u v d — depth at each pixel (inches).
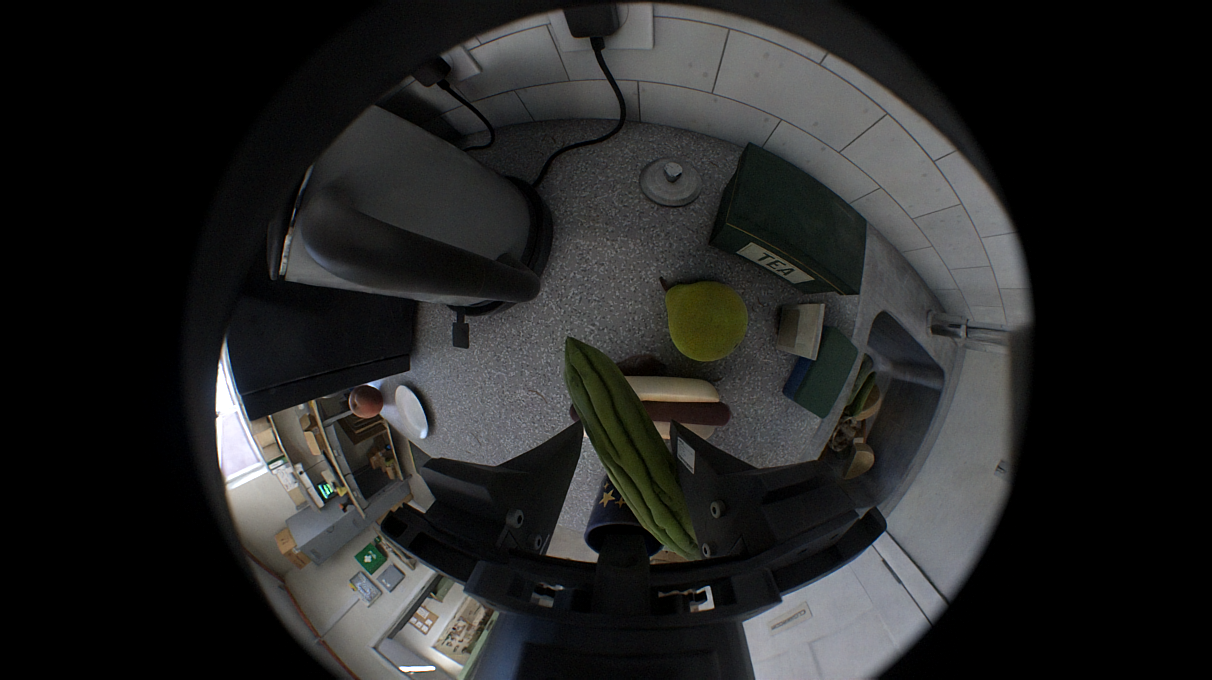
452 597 85.05
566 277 8.51
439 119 5.72
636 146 6.97
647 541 7.07
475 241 5.10
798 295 7.00
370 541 41.47
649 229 7.66
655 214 7.51
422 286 2.37
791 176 3.79
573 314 8.72
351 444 53.24
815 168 4.78
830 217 3.76
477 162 4.36
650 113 5.88
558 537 60.18
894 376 10.50
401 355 9.57
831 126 2.40
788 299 7.13
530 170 7.86
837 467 13.57
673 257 7.72
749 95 3.20
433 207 3.38
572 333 8.86
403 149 2.00
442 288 2.74
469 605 105.56
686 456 3.37
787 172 3.79
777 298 7.23
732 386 8.16
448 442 11.56
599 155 7.30
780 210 4.15
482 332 9.59
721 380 8.20
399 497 67.83
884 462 8.91
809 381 6.36
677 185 6.82
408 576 38.91
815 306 5.14
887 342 8.43
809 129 3.18
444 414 11.12
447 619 61.21
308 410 29.61
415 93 3.16
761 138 5.00
